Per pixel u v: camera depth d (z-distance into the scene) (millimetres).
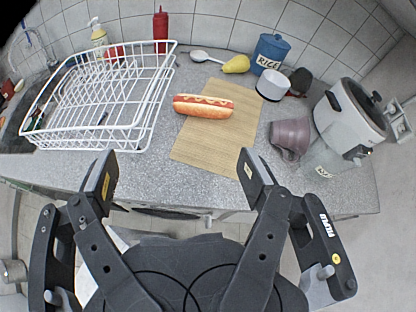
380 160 504
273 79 485
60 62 361
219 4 337
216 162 381
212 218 1211
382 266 417
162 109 395
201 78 456
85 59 394
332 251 62
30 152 253
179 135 381
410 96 300
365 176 506
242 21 407
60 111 319
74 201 51
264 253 52
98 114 351
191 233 1182
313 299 53
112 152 85
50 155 282
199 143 386
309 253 74
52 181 270
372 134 332
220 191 367
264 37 386
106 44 359
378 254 455
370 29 273
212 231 1219
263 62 453
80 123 330
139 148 337
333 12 282
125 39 415
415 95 264
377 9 165
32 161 255
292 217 86
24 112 320
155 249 52
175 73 444
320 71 579
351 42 378
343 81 347
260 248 54
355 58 445
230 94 453
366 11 205
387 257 406
